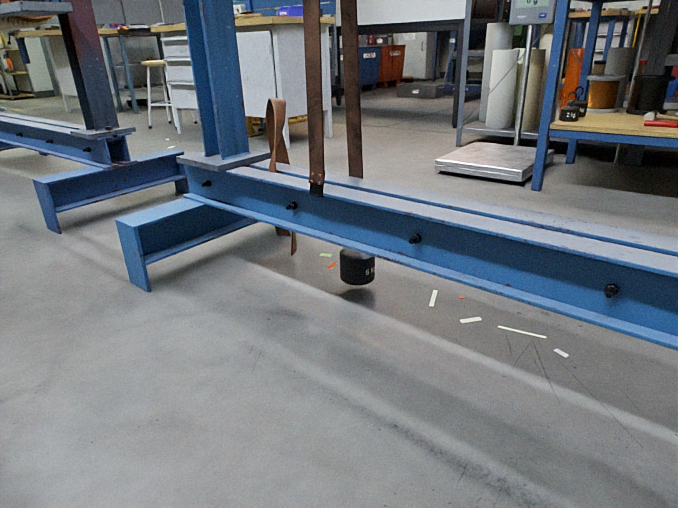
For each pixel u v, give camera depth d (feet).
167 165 7.189
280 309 4.143
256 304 4.237
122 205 7.042
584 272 2.592
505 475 2.506
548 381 3.167
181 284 4.645
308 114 3.437
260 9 12.528
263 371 3.371
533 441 2.708
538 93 8.970
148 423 2.946
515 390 3.098
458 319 3.895
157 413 3.024
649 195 6.589
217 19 4.016
